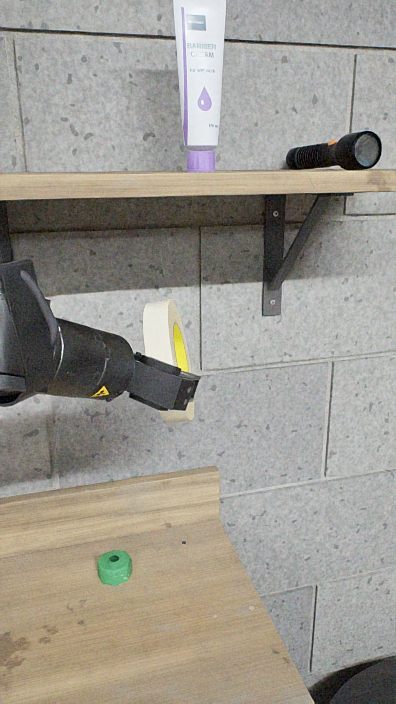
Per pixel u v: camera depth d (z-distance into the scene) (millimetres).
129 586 763
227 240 795
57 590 757
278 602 1037
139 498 852
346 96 778
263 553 992
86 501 829
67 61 673
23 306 357
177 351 629
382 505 1033
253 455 922
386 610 1124
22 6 644
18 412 791
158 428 859
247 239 803
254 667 639
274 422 913
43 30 662
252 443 914
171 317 567
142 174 525
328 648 1113
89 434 831
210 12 596
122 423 840
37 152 695
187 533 872
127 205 744
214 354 845
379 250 866
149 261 774
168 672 633
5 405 377
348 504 1010
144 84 704
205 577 779
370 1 748
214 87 610
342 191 584
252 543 978
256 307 840
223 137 750
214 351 844
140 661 648
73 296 761
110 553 790
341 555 1044
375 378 940
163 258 778
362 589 1087
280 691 610
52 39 662
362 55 767
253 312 841
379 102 794
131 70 695
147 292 787
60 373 389
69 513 828
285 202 796
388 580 1099
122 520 856
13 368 347
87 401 814
